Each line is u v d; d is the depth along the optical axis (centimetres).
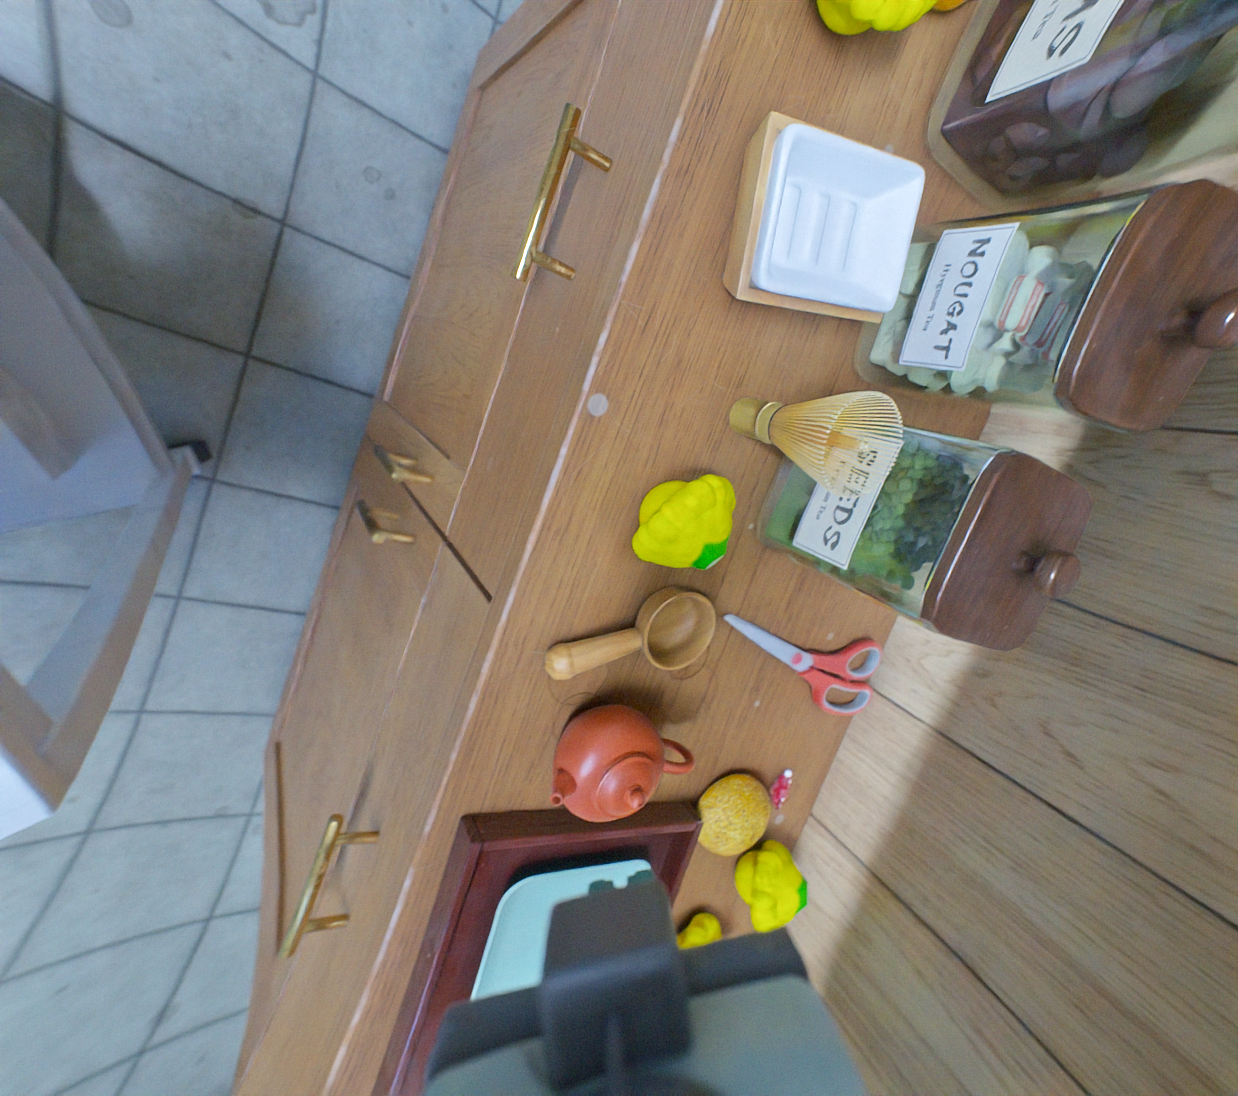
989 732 53.6
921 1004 54.0
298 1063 57.1
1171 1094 44.6
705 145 39.2
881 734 61.1
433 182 104.4
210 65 89.8
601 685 48.0
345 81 95.8
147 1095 130.4
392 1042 47.8
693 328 42.6
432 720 52.1
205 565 105.7
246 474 104.4
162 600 104.4
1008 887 50.5
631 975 14.5
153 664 106.7
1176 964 44.3
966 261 42.3
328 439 108.4
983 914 51.5
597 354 40.0
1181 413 48.7
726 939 18.3
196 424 99.4
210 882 122.3
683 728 53.4
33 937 113.3
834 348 48.7
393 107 99.2
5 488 67.5
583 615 45.3
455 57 101.1
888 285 43.1
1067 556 36.7
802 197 40.8
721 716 55.1
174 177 90.8
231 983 130.7
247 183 94.0
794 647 55.8
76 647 44.0
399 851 51.4
